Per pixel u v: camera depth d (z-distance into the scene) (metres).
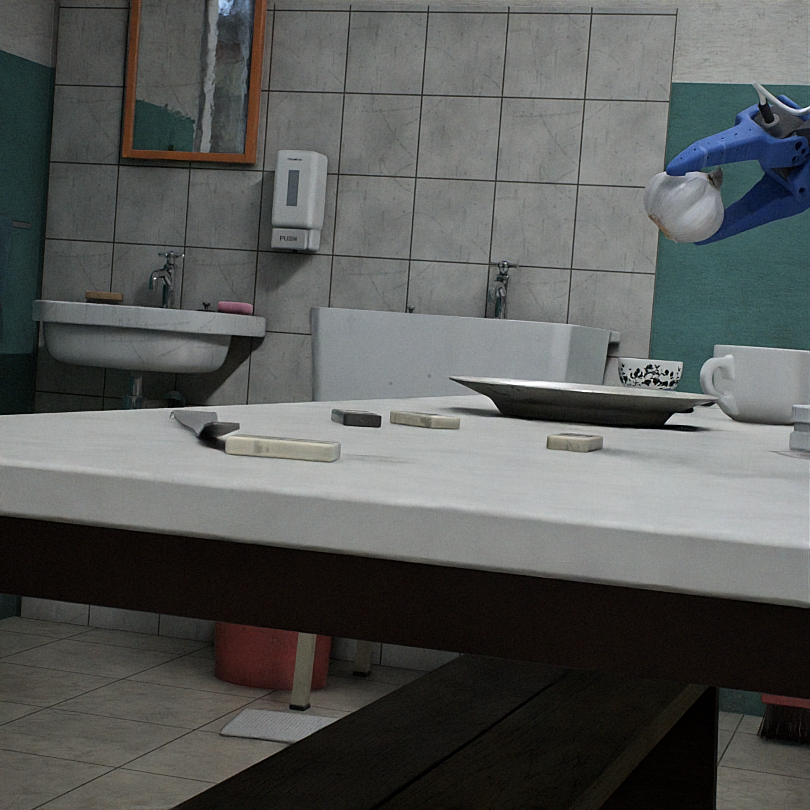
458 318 3.356
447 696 1.710
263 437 0.725
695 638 0.600
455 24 3.966
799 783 3.217
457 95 3.968
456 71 3.967
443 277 3.988
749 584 0.539
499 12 3.933
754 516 0.607
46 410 4.312
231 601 0.653
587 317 3.886
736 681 0.596
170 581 0.661
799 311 3.750
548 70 3.901
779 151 1.013
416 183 4.003
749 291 3.781
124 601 0.667
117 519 0.606
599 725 1.628
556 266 3.905
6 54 4.094
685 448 1.038
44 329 3.927
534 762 1.463
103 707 3.414
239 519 0.592
